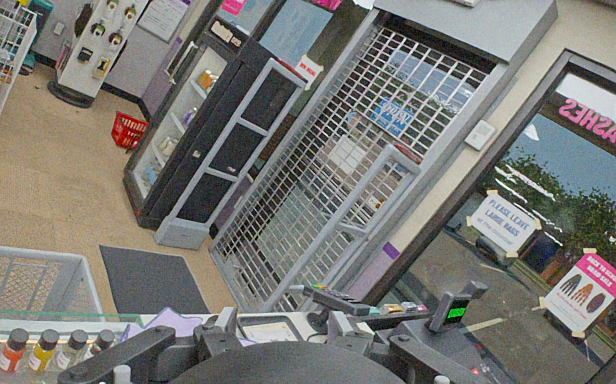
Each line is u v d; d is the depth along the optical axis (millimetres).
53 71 3727
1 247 1152
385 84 2248
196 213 2683
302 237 2308
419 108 2062
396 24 2402
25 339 414
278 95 2482
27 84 3093
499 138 1820
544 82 1741
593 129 1614
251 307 2394
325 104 2555
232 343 124
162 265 2298
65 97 3320
